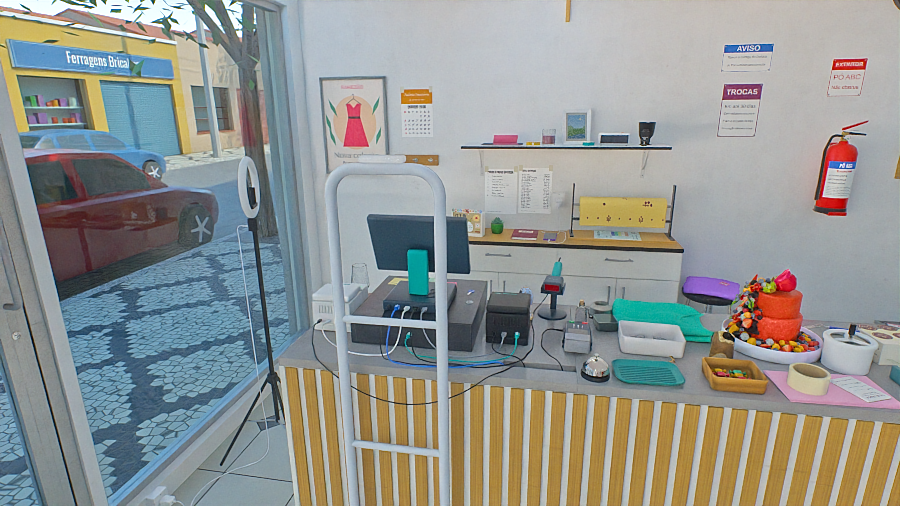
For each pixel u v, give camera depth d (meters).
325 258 3.638
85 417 1.807
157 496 2.116
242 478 2.348
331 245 1.351
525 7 2.935
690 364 1.509
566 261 2.959
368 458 1.619
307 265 3.512
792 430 1.325
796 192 2.929
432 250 1.686
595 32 2.901
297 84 3.219
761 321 1.569
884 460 1.300
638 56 2.892
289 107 3.221
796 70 2.763
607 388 1.393
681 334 1.579
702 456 1.395
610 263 2.913
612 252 2.893
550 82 3.021
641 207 2.947
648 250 2.839
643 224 2.970
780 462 1.356
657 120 2.966
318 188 3.499
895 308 2.999
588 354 1.576
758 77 2.807
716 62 2.826
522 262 3.013
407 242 1.683
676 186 3.046
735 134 2.905
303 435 1.646
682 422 1.384
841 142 2.721
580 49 2.940
